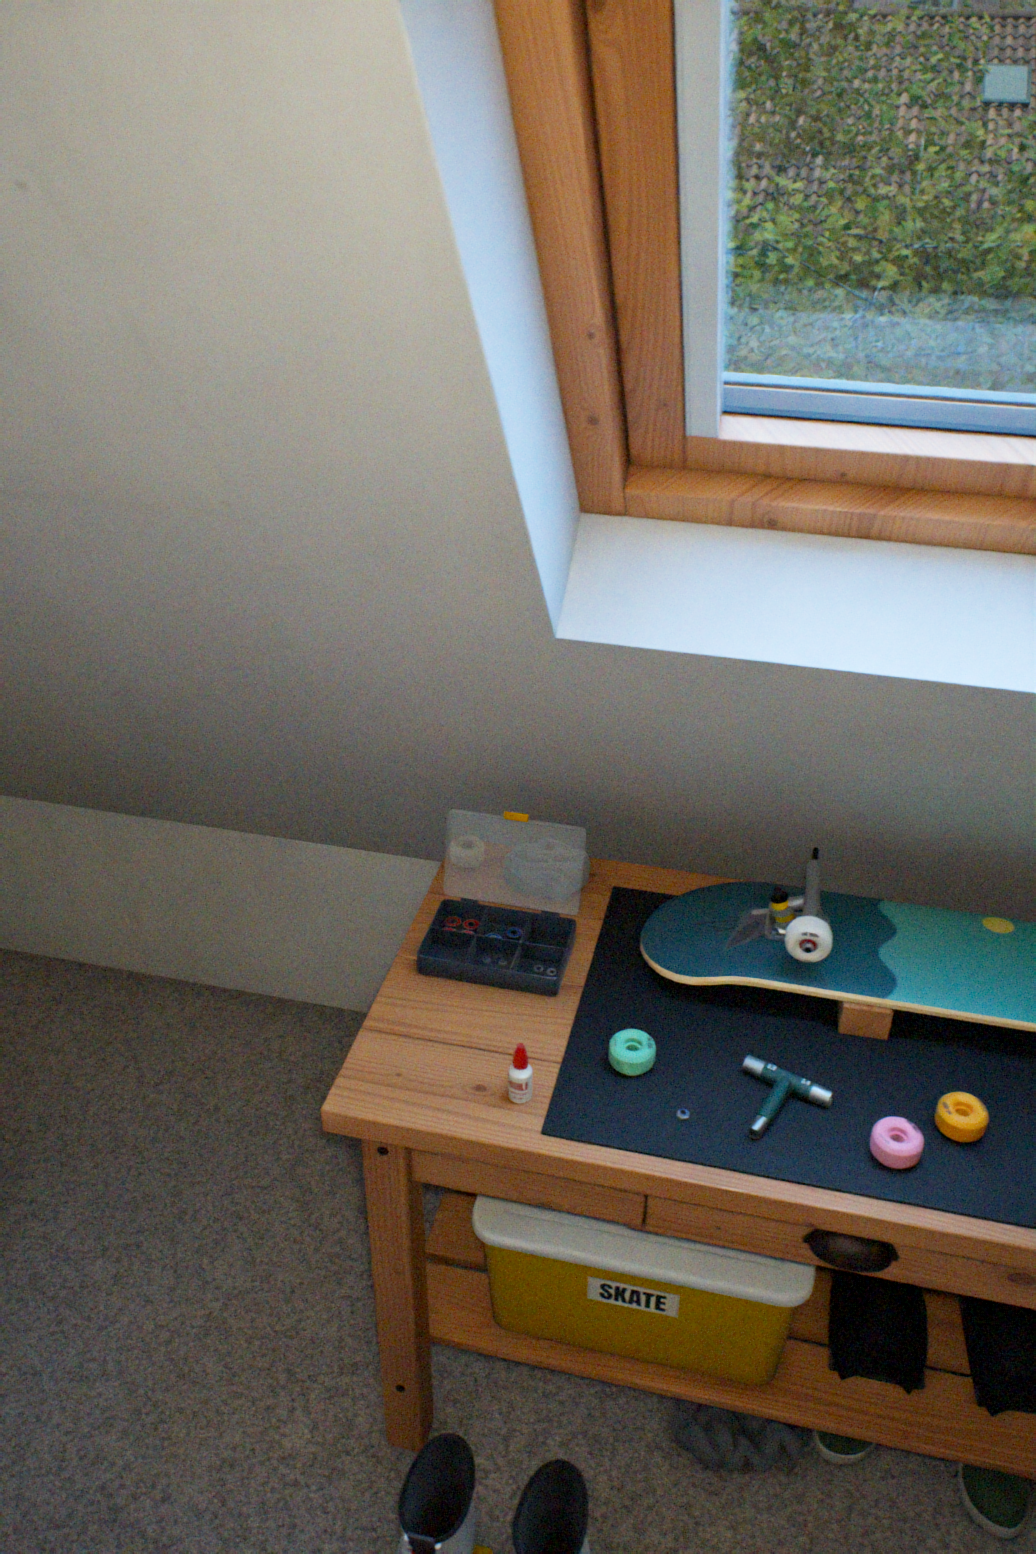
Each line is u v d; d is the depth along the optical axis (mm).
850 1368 1727
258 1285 2084
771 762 1582
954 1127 1401
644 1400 1923
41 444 1188
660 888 1798
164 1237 2160
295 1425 1887
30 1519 1772
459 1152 1434
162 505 1255
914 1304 1792
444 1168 1524
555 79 885
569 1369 1759
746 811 1771
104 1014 2609
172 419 1103
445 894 1785
